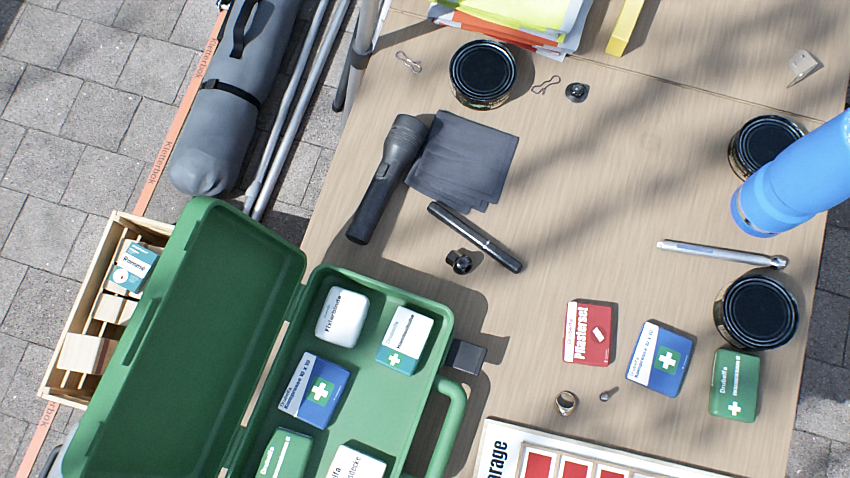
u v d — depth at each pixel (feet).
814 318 5.016
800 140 2.097
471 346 2.431
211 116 5.047
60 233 5.274
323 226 2.660
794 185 2.107
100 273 4.623
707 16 2.887
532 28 2.704
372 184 2.601
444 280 2.595
